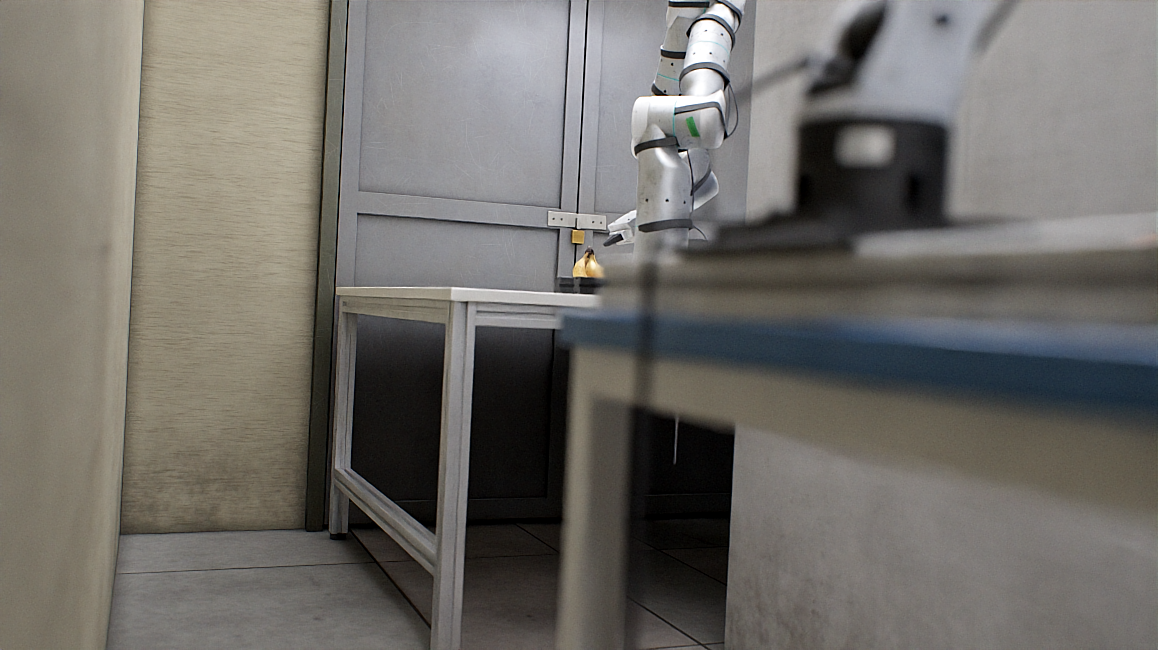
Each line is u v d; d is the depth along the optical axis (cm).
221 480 335.7
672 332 68.1
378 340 350.5
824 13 210.3
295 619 248.9
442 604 221.3
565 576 85.4
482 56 361.4
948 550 171.8
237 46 334.2
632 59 382.5
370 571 296.0
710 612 271.8
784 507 216.0
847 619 195.3
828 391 54.2
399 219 352.1
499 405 366.9
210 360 333.6
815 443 55.1
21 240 46.3
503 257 366.1
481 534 350.4
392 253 351.5
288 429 343.1
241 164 335.5
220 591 269.1
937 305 47.4
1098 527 145.1
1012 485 42.7
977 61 170.4
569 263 373.8
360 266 347.7
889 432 49.8
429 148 355.3
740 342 60.4
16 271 45.1
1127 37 144.1
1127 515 37.7
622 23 380.6
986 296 44.8
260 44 336.8
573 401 85.4
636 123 244.4
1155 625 136.4
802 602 208.7
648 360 58.6
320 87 344.1
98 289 118.2
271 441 341.2
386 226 350.6
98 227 112.0
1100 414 37.9
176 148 328.2
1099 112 147.9
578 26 372.7
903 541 182.0
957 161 173.6
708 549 344.6
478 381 363.9
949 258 46.8
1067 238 40.9
